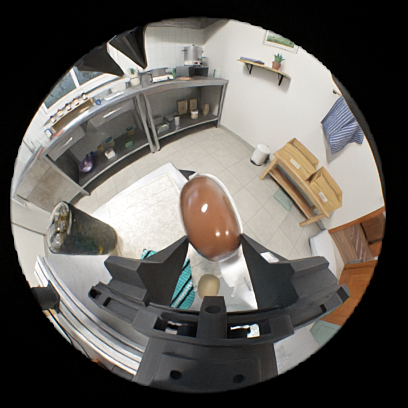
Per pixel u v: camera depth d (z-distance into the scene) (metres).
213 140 1.682
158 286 0.063
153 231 0.232
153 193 0.268
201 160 1.481
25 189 0.351
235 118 1.490
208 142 1.652
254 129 1.368
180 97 1.497
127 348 0.094
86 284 0.164
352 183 0.545
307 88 0.458
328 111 0.440
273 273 0.053
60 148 0.512
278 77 0.562
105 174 1.352
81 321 0.091
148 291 0.052
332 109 0.375
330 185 0.828
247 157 1.568
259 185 1.371
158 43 0.511
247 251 0.094
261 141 1.406
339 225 0.845
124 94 0.682
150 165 1.420
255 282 0.074
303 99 0.580
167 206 0.256
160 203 0.258
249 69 0.738
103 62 0.054
